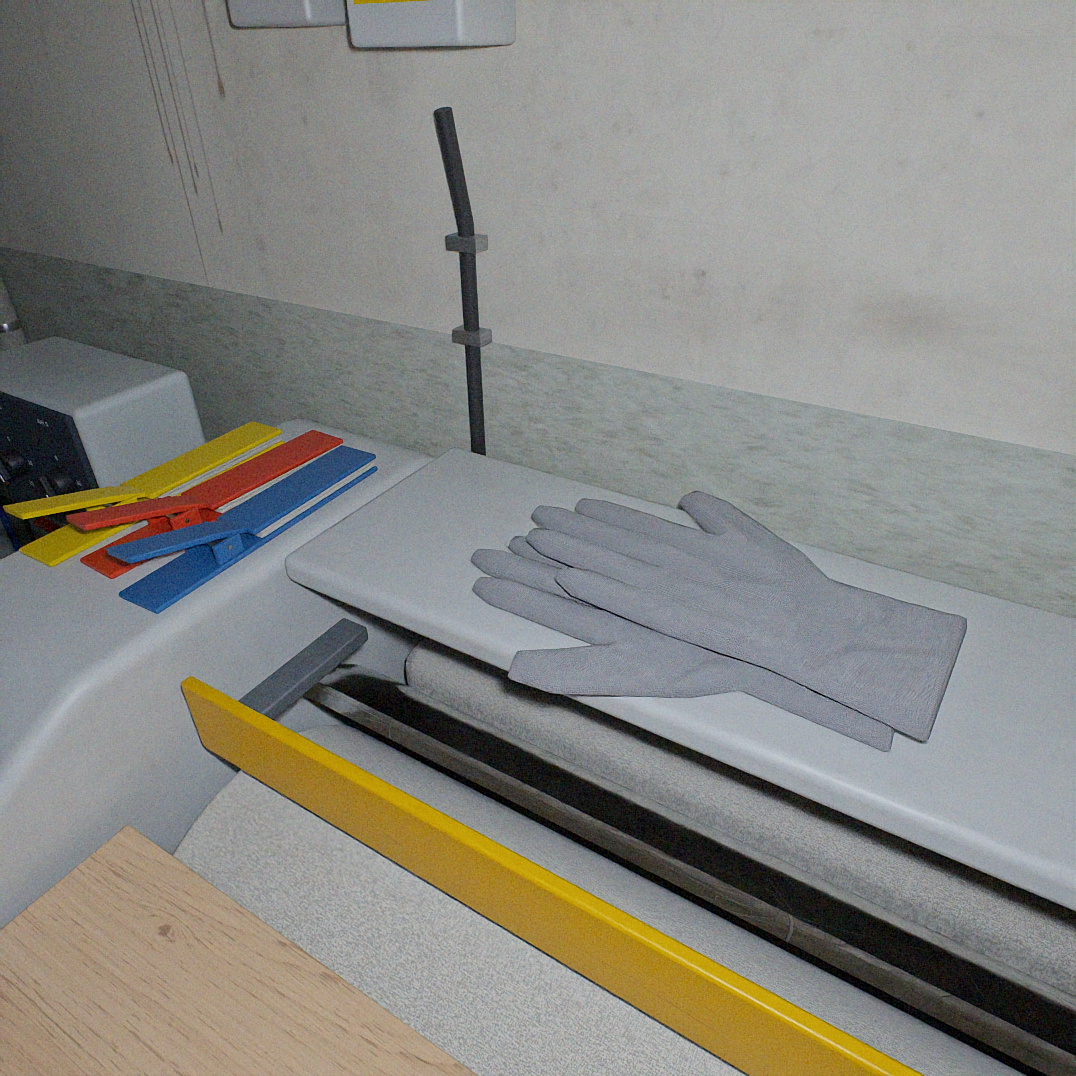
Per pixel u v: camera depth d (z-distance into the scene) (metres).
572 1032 0.405
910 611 0.468
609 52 0.514
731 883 0.446
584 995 0.418
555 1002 0.416
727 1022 0.353
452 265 0.665
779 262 0.521
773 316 0.541
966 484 0.527
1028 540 0.524
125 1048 0.391
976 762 0.404
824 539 0.604
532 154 0.577
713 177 0.517
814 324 0.529
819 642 0.451
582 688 0.443
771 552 0.525
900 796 0.387
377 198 0.673
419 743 0.548
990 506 0.526
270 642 0.597
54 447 0.755
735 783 0.565
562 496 0.647
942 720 0.429
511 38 0.534
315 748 0.459
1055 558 0.520
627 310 0.598
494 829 0.523
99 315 0.999
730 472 0.620
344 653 0.540
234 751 0.516
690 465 0.636
